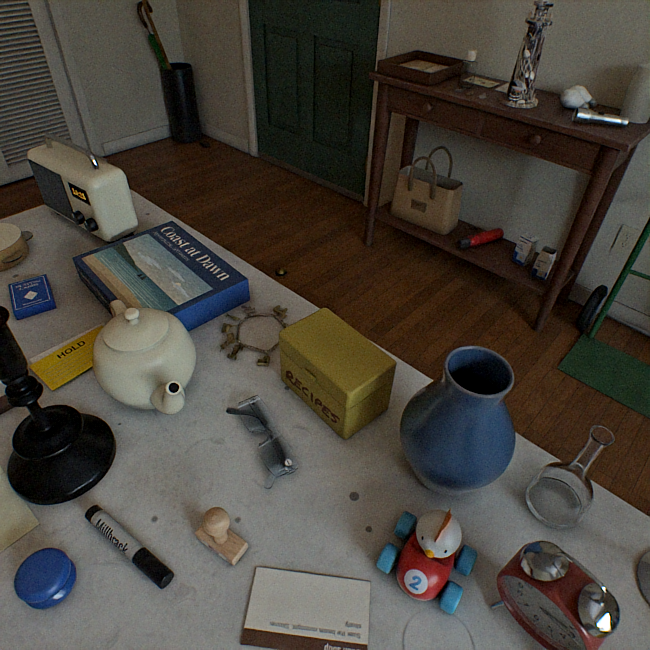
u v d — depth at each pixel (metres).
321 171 2.819
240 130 3.162
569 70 1.683
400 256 2.316
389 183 2.507
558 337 1.908
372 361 0.626
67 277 0.909
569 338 1.906
